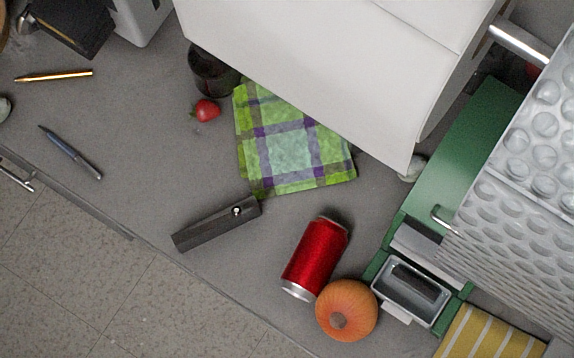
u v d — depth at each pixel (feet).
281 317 6.362
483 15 3.740
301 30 3.981
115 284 9.406
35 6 6.189
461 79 4.296
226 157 6.551
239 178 6.524
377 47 3.871
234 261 6.431
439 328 6.227
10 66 6.696
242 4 4.051
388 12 3.812
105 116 6.620
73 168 6.564
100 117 6.619
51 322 9.359
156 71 6.664
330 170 6.479
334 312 6.097
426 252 5.996
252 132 6.527
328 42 3.953
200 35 4.620
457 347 6.276
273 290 6.393
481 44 4.298
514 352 6.236
